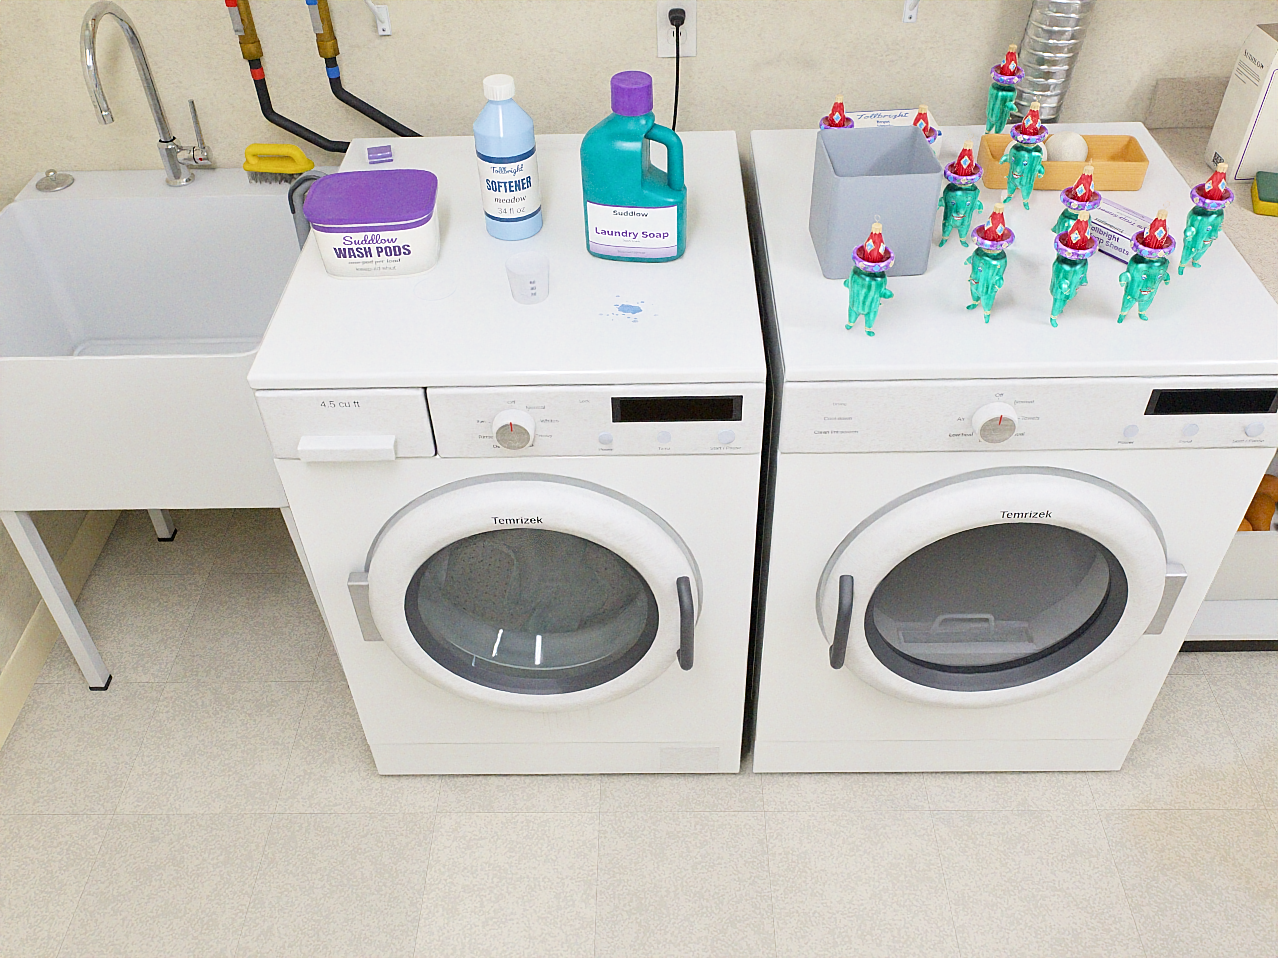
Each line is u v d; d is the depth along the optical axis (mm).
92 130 2084
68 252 2117
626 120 1498
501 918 1905
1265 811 2015
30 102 2049
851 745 2015
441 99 2036
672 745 2021
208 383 1704
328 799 2086
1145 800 2038
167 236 2093
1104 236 1599
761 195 1775
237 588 2490
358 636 1815
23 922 1924
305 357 1479
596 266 1628
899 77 1998
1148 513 1613
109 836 2042
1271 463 2415
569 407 1477
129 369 1685
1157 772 2080
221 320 2208
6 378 1701
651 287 1582
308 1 1836
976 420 1467
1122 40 1949
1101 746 2008
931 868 1951
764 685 1892
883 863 1961
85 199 2048
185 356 1668
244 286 2159
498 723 1976
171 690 2285
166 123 2009
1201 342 1449
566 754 2045
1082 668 1772
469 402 1473
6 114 2065
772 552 1670
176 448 1806
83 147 2108
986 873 1941
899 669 1800
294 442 1524
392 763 2071
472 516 1557
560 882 1951
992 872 1943
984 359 1434
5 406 1743
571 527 1565
